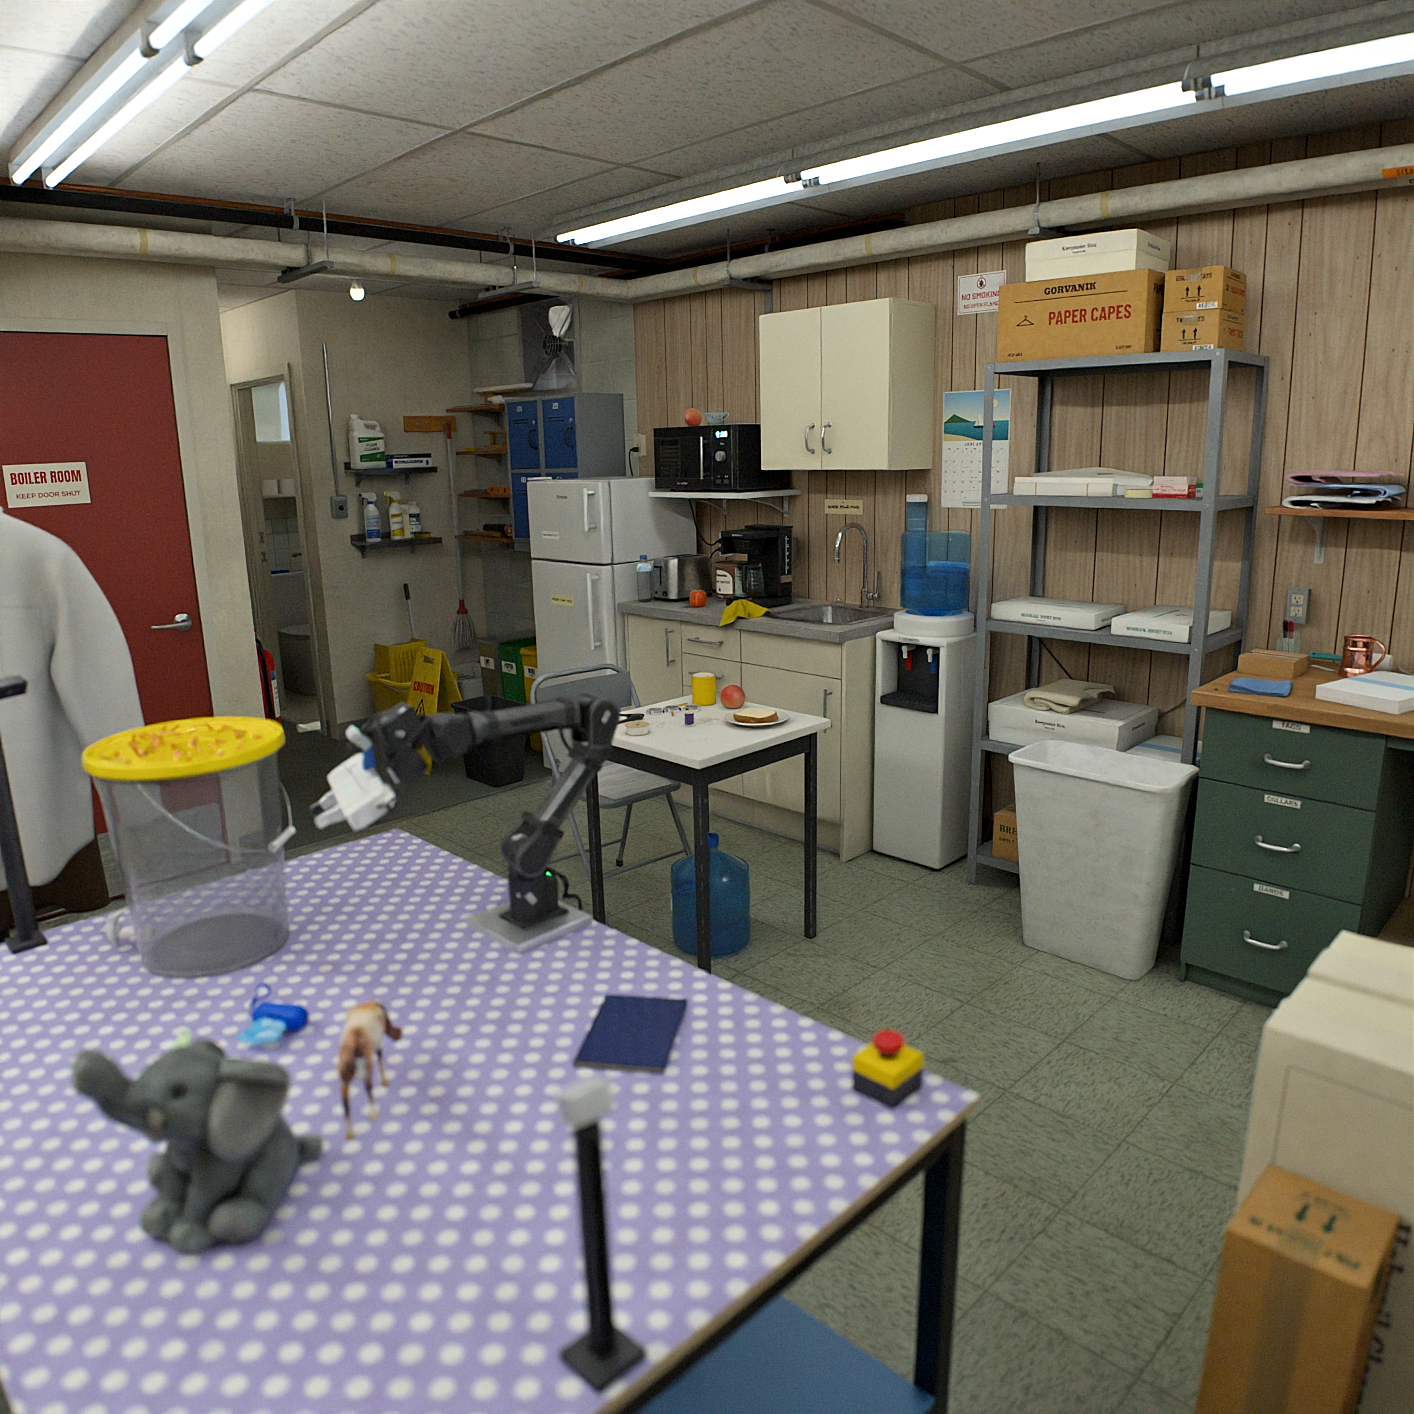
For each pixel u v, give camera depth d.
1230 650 3.386
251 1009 1.614
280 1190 1.156
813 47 2.304
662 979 1.693
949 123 2.670
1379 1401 1.315
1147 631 3.170
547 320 5.838
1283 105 2.673
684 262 4.628
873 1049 1.383
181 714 3.863
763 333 4.156
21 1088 1.399
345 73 2.365
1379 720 2.497
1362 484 2.873
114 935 1.803
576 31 2.177
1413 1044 1.285
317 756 5.621
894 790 3.963
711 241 4.507
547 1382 0.940
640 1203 1.178
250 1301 1.034
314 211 3.612
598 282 4.602
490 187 3.476
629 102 2.653
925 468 4.031
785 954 3.301
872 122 2.857
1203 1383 1.302
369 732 6.059
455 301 6.024
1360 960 1.507
